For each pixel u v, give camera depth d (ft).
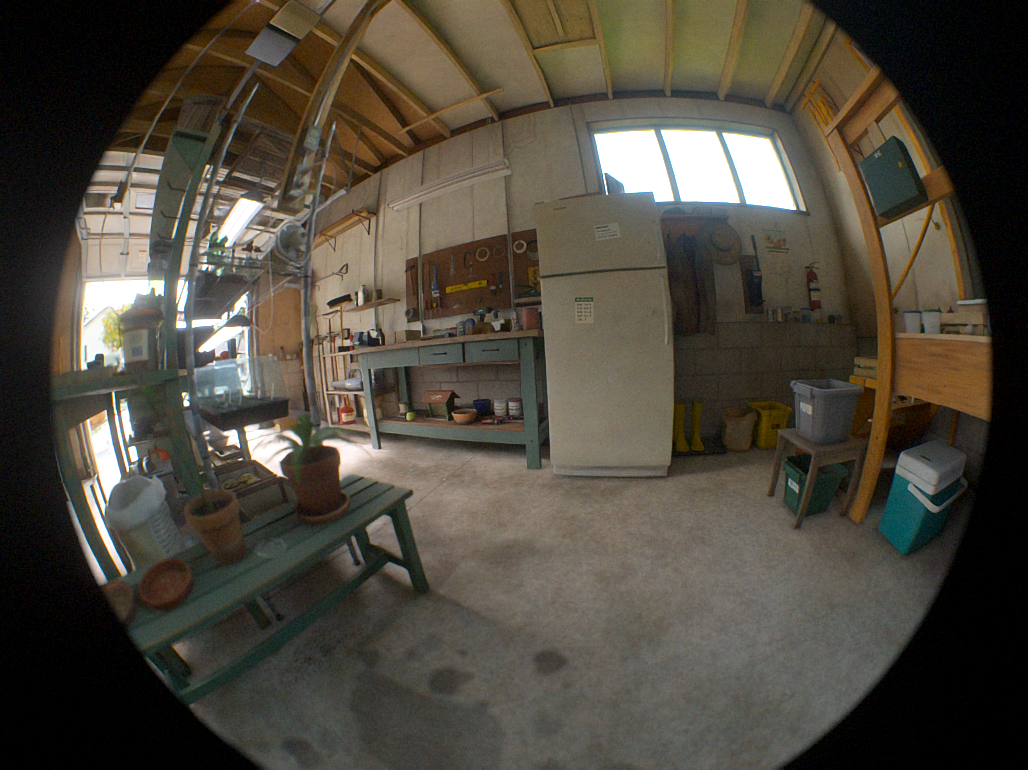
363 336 7.176
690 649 1.413
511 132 7.440
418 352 6.700
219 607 0.606
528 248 7.706
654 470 4.914
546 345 5.232
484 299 8.309
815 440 2.431
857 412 2.318
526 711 1.117
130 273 2.760
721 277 6.148
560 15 3.026
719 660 1.166
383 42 3.348
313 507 1.821
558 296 5.057
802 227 4.905
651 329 4.592
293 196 1.885
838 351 4.726
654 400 4.701
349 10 1.816
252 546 1.279
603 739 0.766
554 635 1.937
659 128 6.246
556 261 4.990
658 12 2.416
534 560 3.133
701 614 1.771
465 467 6.325
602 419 5.041
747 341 5.838
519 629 2.043
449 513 4.347
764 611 1.444
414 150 8.753
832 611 0.894
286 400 2.437
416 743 0.709
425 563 3.057
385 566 2.905
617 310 4.749
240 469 3.302
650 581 2.454
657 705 0.959
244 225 2.339
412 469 6.216
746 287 5.876
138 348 0.786
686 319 5.838
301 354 11.202
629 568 2.748
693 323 5.955
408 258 9.171
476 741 0.813
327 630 1.664
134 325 0.845
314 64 4.190
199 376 3.329
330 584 2.361
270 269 2.036
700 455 5.585
